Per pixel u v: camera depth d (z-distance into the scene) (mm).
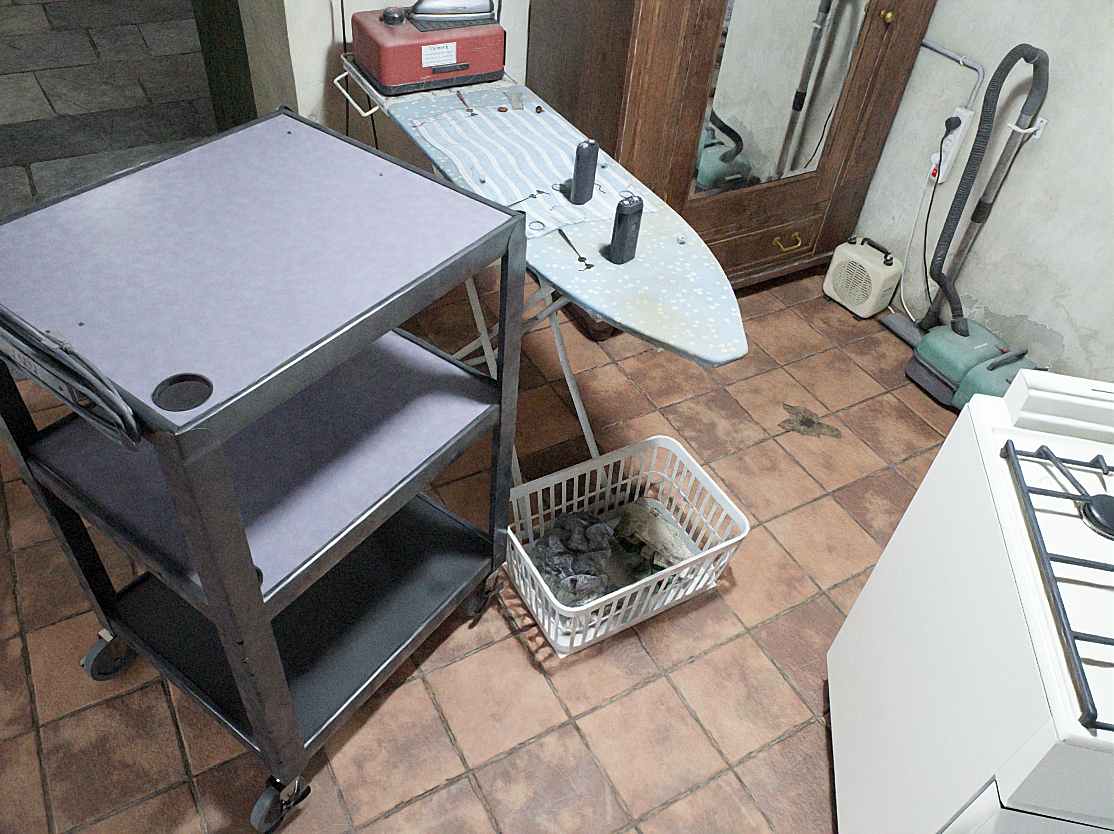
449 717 1858
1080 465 1276
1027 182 2570
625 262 1626
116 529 1326
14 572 2039
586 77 2381
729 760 1839
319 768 1756
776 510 2370
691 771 1814
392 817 1698
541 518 2142
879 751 1510
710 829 1729
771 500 2396
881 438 2619
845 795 1644
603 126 2378
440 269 1245
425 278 1225
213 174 1397
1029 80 2475
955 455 1407
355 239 1290
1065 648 1049
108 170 3399
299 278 1207
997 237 2708
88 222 1267
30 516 2156
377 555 1917
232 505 1088
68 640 1918
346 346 1142
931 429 2667
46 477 1395
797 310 3078
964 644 1252
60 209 1287
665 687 1951
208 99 3921
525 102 2113
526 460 2433
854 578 2223
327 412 1561
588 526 2051
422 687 1904
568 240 1663
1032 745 1025
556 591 2044
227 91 3133
